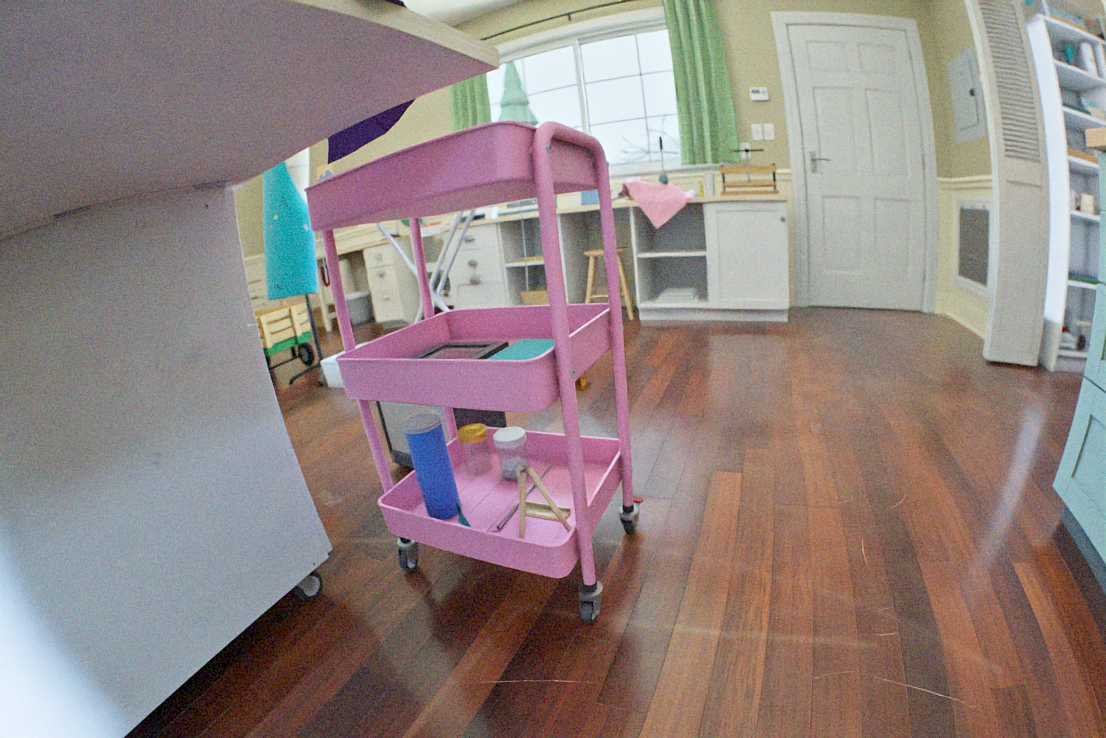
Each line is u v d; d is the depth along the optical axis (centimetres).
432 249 378.7
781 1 215.2
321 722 54.3
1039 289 133.1
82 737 24.2
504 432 99.0
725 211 243.8
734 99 258.4
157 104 21.5
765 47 234.7
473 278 321.7
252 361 66.2
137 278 44.7
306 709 56.2
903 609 62.3
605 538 97.9
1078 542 54.6
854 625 62.8
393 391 67.6
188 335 54.2
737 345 220.9
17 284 25.7
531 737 54.1
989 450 99.1
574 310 89.6
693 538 93.9
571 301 309.4
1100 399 48.4
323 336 390.1
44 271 29.7
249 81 25.9
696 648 66.7
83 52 9.8
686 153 275.5
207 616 54.2
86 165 23.1
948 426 116.9
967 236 209.0
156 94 19.9
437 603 82.4
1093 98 84.4
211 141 35.3
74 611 31.4
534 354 79.8
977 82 146.9
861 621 63.1
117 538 41.2
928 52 186.4
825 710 49.6
